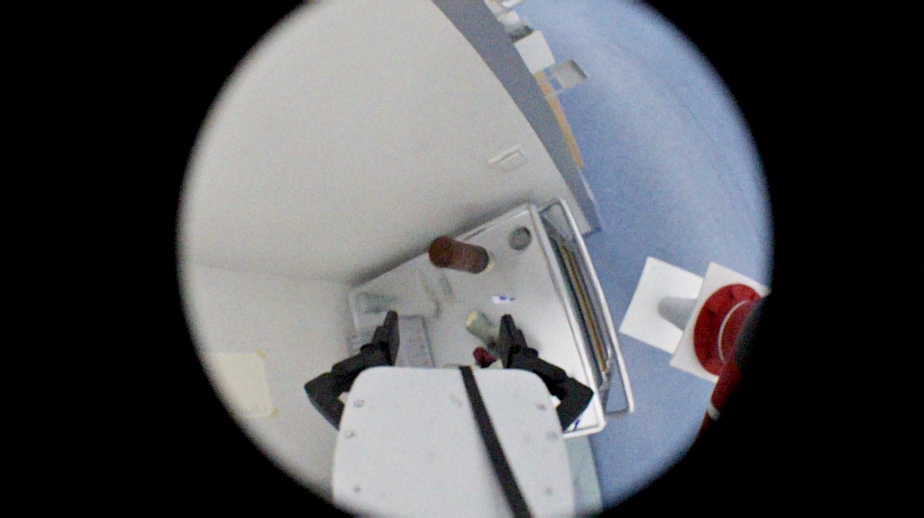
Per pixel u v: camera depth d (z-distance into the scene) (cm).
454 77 36.3
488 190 72.3
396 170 53.8
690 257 117.4
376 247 85.8
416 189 62.5
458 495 6.3
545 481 7.1
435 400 10.9
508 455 8.2
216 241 50.1
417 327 77.2
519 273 68.5
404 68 32.3
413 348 80.8
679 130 126.2
